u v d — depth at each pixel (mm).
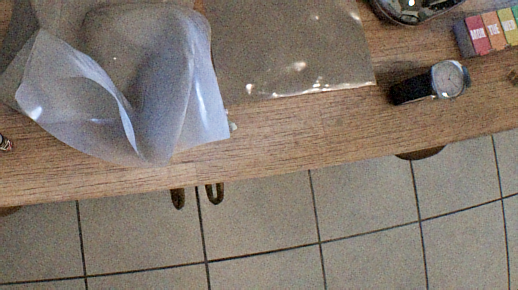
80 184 519
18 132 531
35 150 527
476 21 543
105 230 1328
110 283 1294
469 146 1390
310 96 545
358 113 541
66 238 1321
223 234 1329
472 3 576
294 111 541
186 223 1335
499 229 1326
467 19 543
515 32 541
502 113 542
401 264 1306
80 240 1322
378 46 560
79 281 1294
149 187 520
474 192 1356
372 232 1331
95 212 1339
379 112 541
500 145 1391
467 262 1303
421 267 1303
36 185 518
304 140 533
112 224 1332
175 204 849
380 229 1333
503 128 538
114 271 1302
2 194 515
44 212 1337
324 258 1313
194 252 1316
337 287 1292
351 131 536
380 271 1302
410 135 535
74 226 1329
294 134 534
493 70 555
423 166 1376
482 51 535
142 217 1338
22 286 1287
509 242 1315
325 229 1332
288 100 543
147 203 1347
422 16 536
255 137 533
